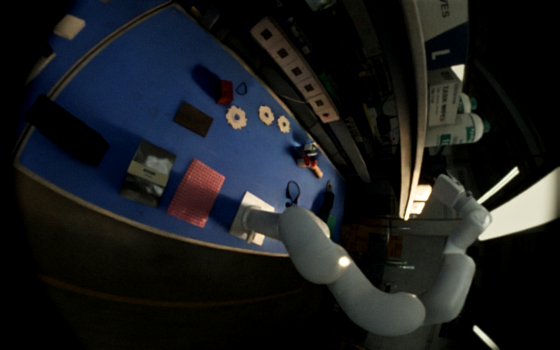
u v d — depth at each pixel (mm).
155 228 331
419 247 2788
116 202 258
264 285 1718
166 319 808
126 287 658
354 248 1286
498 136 1656
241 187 568
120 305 575
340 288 254
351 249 1300
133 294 681
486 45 1164
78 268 423
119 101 258
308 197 919
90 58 169
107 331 410
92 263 514
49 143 122
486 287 1250
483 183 2137
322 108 674
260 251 614
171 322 830
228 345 1166
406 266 895
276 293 1864
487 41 1082
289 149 804
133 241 786
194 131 431
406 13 105
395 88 231
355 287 241
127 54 249
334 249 259
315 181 994
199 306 1068
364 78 2592
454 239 289
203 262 1198
